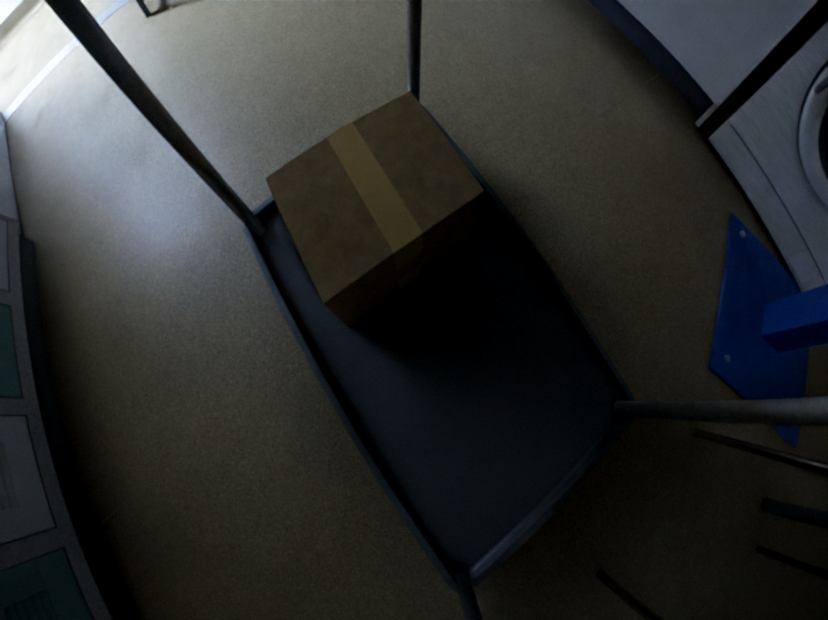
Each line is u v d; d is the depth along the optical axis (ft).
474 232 1.868
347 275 1.240
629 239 2.298
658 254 2.283
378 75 2.562
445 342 1.724
